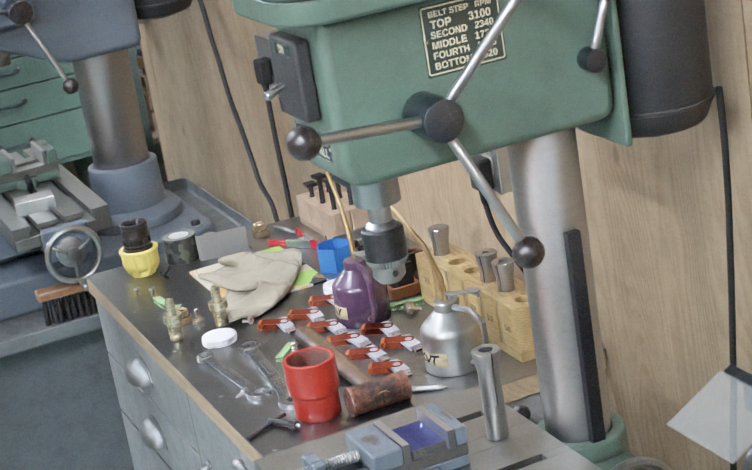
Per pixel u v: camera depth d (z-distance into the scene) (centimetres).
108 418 331.8
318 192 294.1
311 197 292.0
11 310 325.7
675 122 172.9
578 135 214.8
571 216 173.6
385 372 227.5
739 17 174.7
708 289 195.5
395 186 166.3
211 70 358.2
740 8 174.1
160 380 255.4
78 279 311.9
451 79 161.3
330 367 214.3
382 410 216.4
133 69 636.2
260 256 271.8
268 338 246.3
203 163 384.3
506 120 164.8
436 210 264.9
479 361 177.1
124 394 286.2
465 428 174.3
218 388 231.6
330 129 158.7
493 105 163.8
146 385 261.7
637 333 214.6
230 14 335.3
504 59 163.1
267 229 291.8
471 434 182.7
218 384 232.9
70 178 339.4
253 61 303.8
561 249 174.2
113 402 331.4
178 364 242.2
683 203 195.5
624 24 169.4
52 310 318.8
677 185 195.6
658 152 197.6
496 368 177.7
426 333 222.6
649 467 176.1
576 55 166.3
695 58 171.9
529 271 176.8
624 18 169.2
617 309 217.9
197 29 359.6
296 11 151.2
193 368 239.9
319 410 215.2
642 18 168.8
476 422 185.4
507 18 154.3
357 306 242.8
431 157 162.4
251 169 350.8
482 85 162.8
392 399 215.8
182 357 244.5
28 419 325.0
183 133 393.4
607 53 168.8
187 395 241.5
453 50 160.6
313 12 151.0
